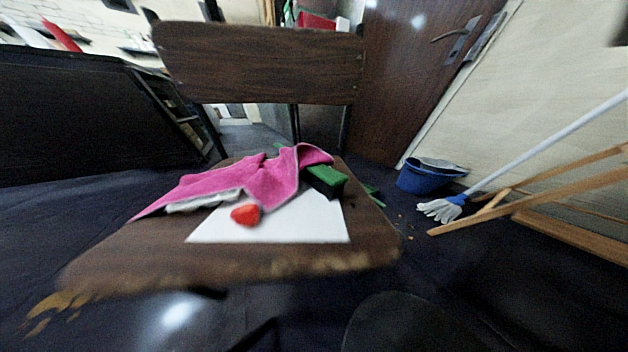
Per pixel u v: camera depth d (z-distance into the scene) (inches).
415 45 28.72
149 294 14.70
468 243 20.69
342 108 57.28
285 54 11.01
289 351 11.37
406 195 31.97
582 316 13.49
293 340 11.91
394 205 28.63
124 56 90.82
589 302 14.48
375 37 35.11
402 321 12.51
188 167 45.24
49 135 26.77
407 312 13.11
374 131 46.17
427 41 26.90
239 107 197.79
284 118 68.01
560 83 18.35
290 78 12.03
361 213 7.52
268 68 11.47
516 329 12.64
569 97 18.17
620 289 15.56
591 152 18.20
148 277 4.74
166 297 14.49
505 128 23.58
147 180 37.08
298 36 10.38
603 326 12.87
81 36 76.50
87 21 77.83
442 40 25.11
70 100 25.41
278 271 5.03
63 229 22.23
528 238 21.62
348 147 62.22
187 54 10.09
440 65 26.51
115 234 6.13
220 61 10.71
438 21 24.70
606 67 15.84
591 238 10.95
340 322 12.94
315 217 7.20
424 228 23.20
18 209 26.34
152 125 33.23
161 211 7.50
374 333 11.85
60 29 25.43
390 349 11.00
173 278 4.75
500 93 22.75
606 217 17.76
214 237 6.03
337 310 13.70
